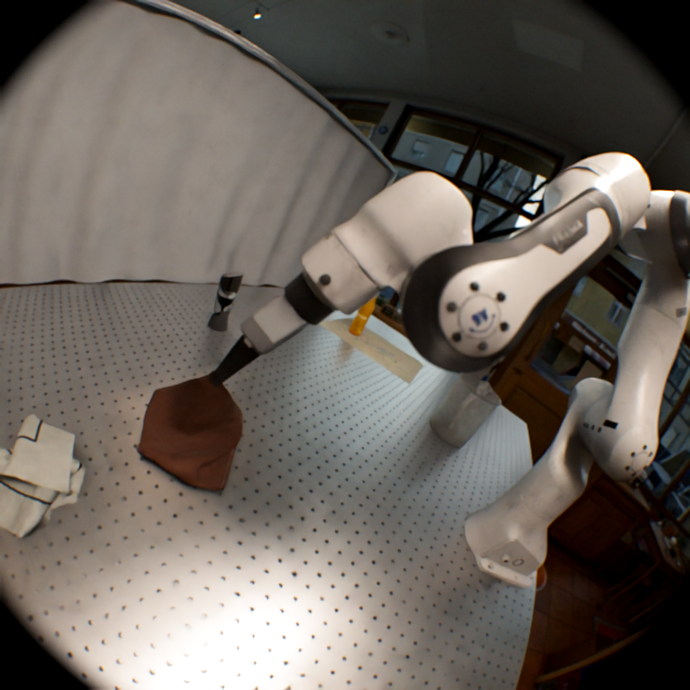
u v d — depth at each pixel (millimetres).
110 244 580
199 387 368
